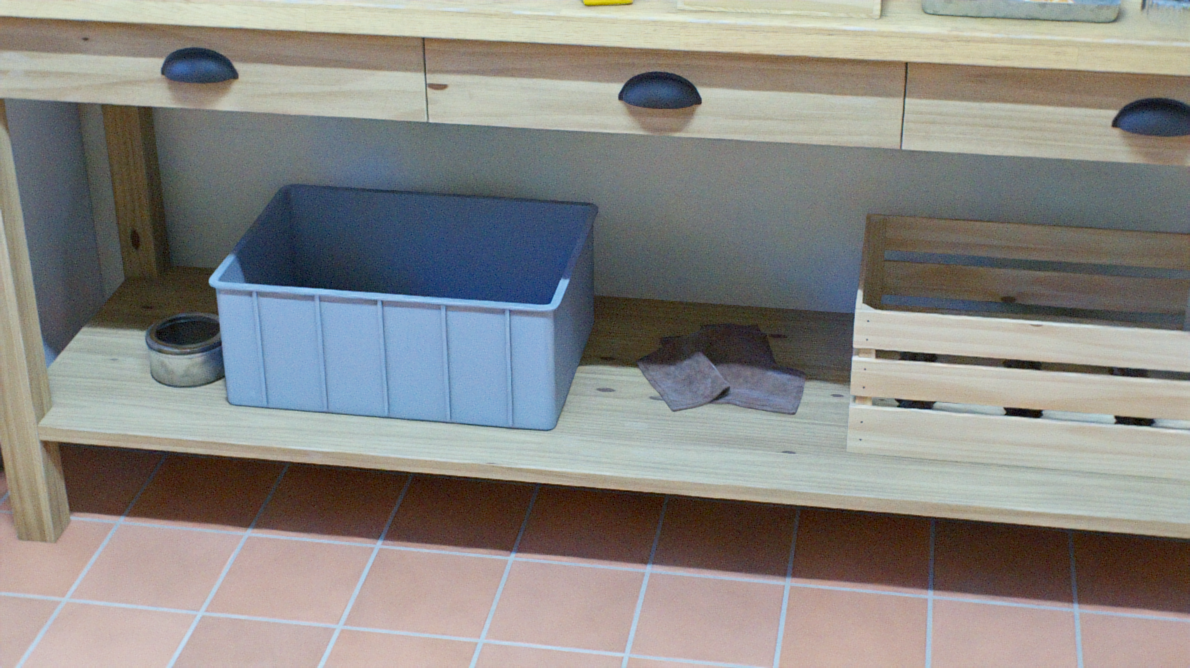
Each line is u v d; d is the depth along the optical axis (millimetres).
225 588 2780
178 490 3010
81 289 3249
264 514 2949
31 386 2764
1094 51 2244
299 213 3056
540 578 2795
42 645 2666
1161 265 2835
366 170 3151
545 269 3028
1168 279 2846
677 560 2833
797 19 2306
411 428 2776
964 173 2980
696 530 2901
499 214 2997
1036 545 2859
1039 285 2882
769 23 2297
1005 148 2357
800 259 3094
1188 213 2949
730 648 2647
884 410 2668
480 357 2724
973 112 2343
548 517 2935
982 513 2594
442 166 3125
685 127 2415
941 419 2659
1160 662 2612
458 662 2625
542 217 2987
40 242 3081
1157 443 2620
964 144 2363
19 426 2793
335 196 3031
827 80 2355
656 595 2757
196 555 2854
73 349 2994
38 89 2544
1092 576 2789
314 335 2754
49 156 3091
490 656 2636
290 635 2681
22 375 2751
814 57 2345
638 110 2415
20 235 2695
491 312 2687
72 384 2897
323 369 2771
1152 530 2562
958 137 2361
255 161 3178
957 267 2891
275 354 2779
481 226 3012
